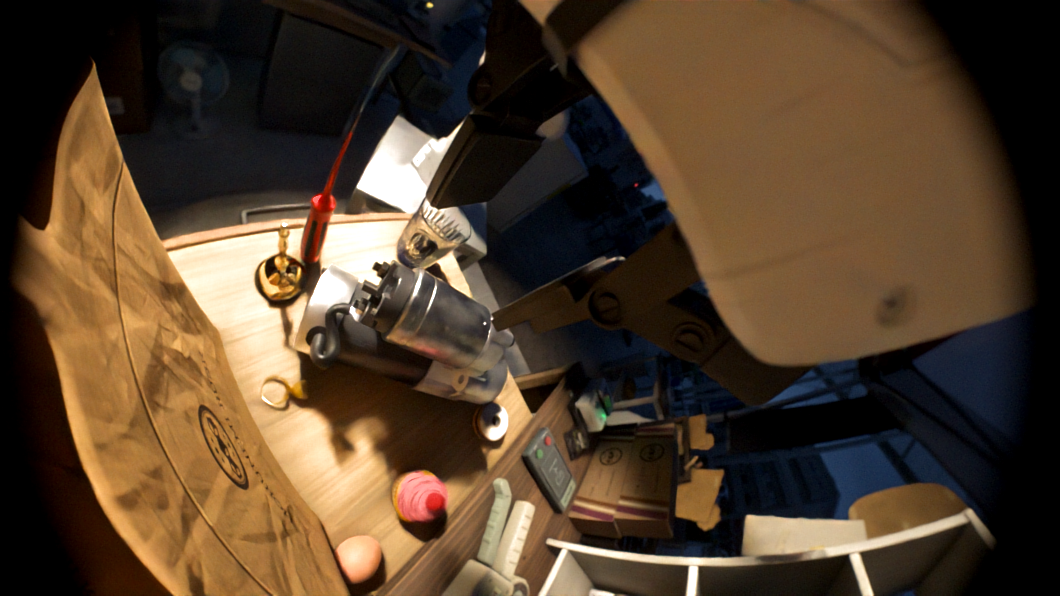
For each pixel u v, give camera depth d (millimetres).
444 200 79
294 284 200
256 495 67
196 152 388
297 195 757
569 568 304
